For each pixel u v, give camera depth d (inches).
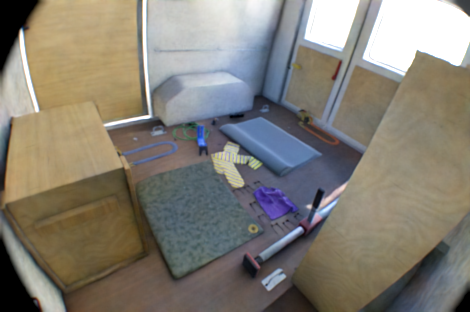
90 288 25.78
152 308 25.62
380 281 19.83
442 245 15.69
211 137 58.48
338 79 64.56
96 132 25.25
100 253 25.46
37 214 17.89
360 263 21.24
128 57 52.87
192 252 32.33
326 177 52.38
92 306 24.14
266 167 51.88
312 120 74.32
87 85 50.41
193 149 53.07
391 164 16.69
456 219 13.72
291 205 43.33
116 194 22.67
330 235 23.47
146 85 61.24
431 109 13.58
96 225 22.99
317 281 26.99
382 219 18.37
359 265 21.39
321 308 27.69
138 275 28.54
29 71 40.55
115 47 49.59
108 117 57.82
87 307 23.88
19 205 16.32
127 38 50.05
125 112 60.15
